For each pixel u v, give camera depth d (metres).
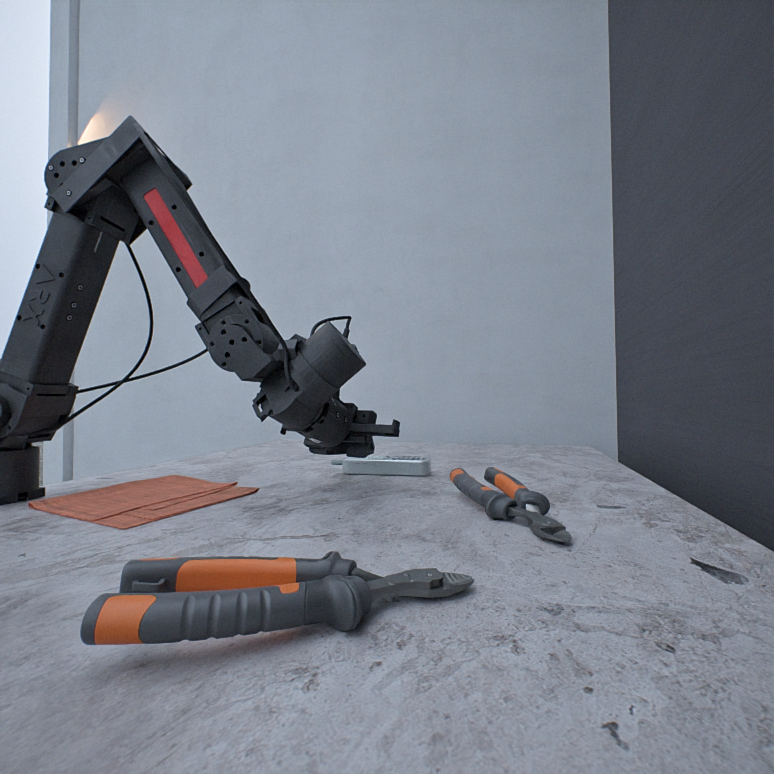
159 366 1.394
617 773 0.127
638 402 0.825
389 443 1.046
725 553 0.302
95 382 1.472
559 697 0.159
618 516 0.397
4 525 0.382
